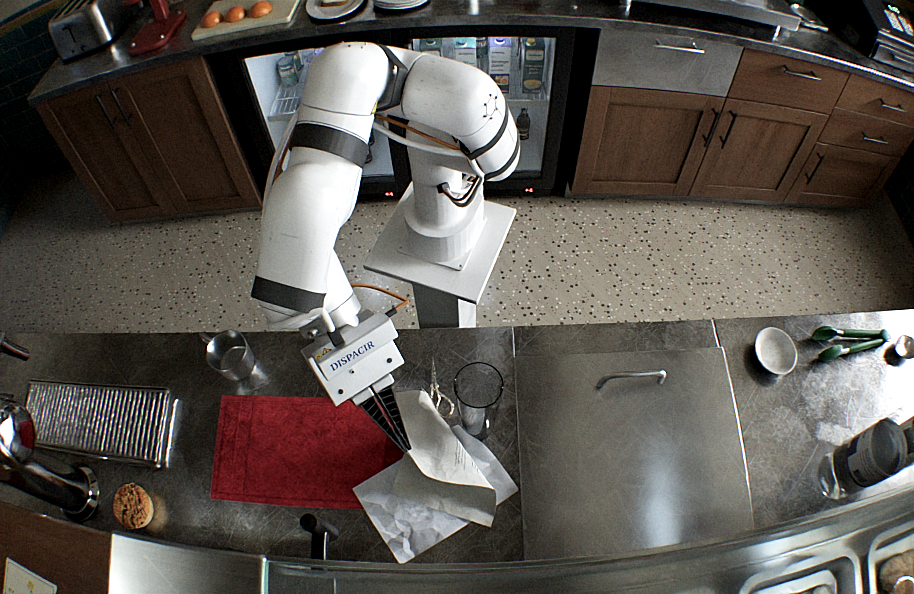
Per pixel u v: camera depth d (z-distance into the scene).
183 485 0.735
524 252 2.038
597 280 1.968
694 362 0.814
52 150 2.309
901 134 1.579
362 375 0.633
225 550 0.302
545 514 0.707
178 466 0.751
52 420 0.758
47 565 0.490
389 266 0.963
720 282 1.951
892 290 1.908
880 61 1.373
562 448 0.755
